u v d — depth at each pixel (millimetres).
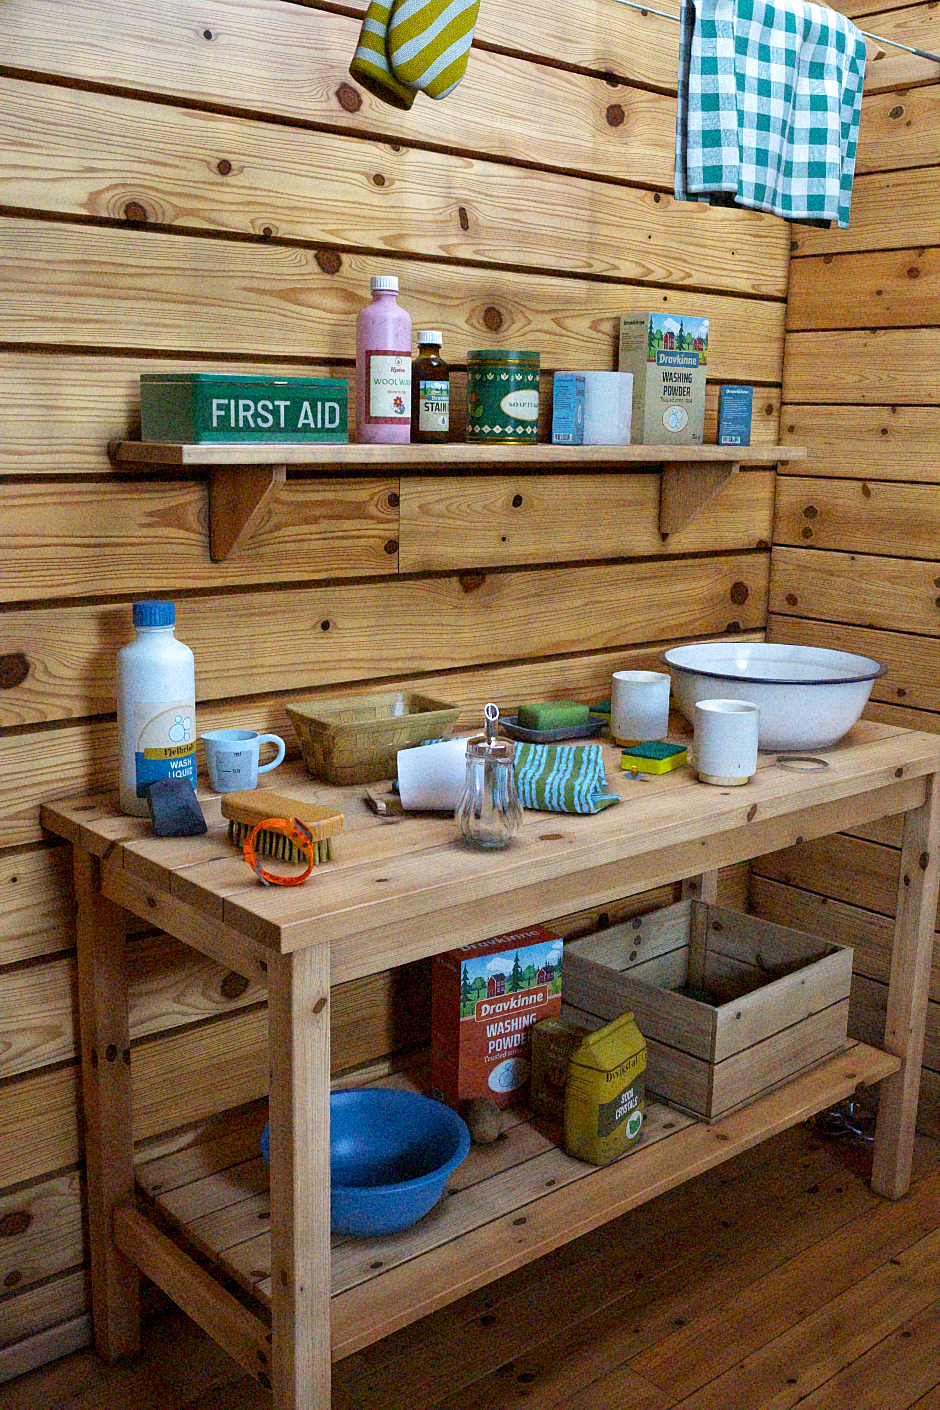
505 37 1859
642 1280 1924
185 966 1773
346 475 1821
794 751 1933
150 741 1533
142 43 1530
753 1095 1941
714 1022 1844
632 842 1536
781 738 1914
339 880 1360
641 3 2011
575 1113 1771
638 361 2046
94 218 1535
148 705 1525
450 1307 1856
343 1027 1965
